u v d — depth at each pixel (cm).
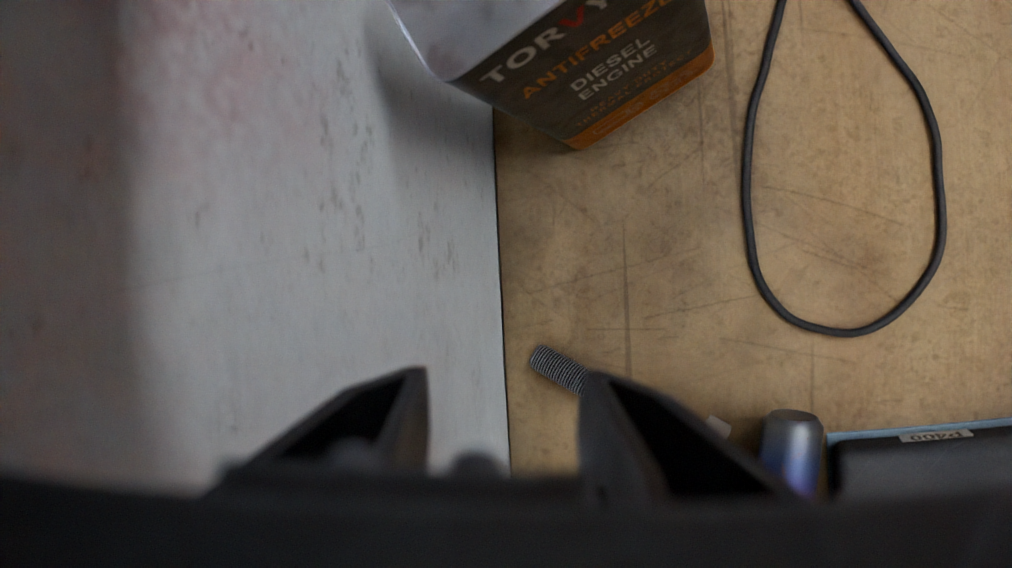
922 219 32.7
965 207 31.8
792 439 31.3
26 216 13.7
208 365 19.2
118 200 16.2
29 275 13.7
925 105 31.8
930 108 31.7
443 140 35.4
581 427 10.0
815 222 34.9
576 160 39.8
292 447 7.7
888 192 33.3
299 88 23.7
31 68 13.6
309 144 24.3
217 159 19.8
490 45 21.3
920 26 31.9
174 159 18.1
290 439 7.7
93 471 15.1
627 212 38.9
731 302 37.0
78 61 14.9
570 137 35.7
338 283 25.9
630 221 38.9
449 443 35.0
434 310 33.9
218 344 19.6
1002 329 31.4
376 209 28.8
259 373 21.4
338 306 25.9
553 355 39.8
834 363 35.0
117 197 16.2
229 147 20.3
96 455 15.2
